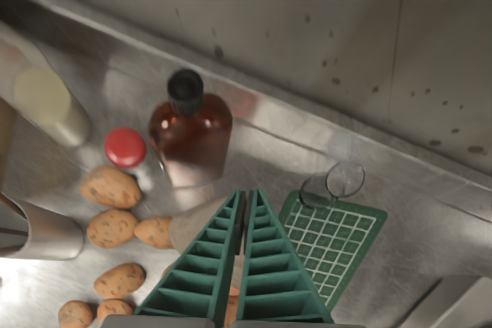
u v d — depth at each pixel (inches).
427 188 15.32
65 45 14.05
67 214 17.68
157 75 13.82
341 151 14.71
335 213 16.70
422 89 10.32
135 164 14.53
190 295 2.67
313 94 12.45
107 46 13.00
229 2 9.64
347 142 13.78
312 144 15.01
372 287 18.49
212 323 2.22
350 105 12.32
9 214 15.59
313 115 12.84
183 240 11.76
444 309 16.28
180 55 12.24
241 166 16.09
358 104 12.11
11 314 20.79
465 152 12.70
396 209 16.54
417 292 18.46
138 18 11.70
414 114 11.58
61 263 18.99
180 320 2.23
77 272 19.19
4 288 19.97
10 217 15.88
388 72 10.13
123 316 2.37
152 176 16.55
